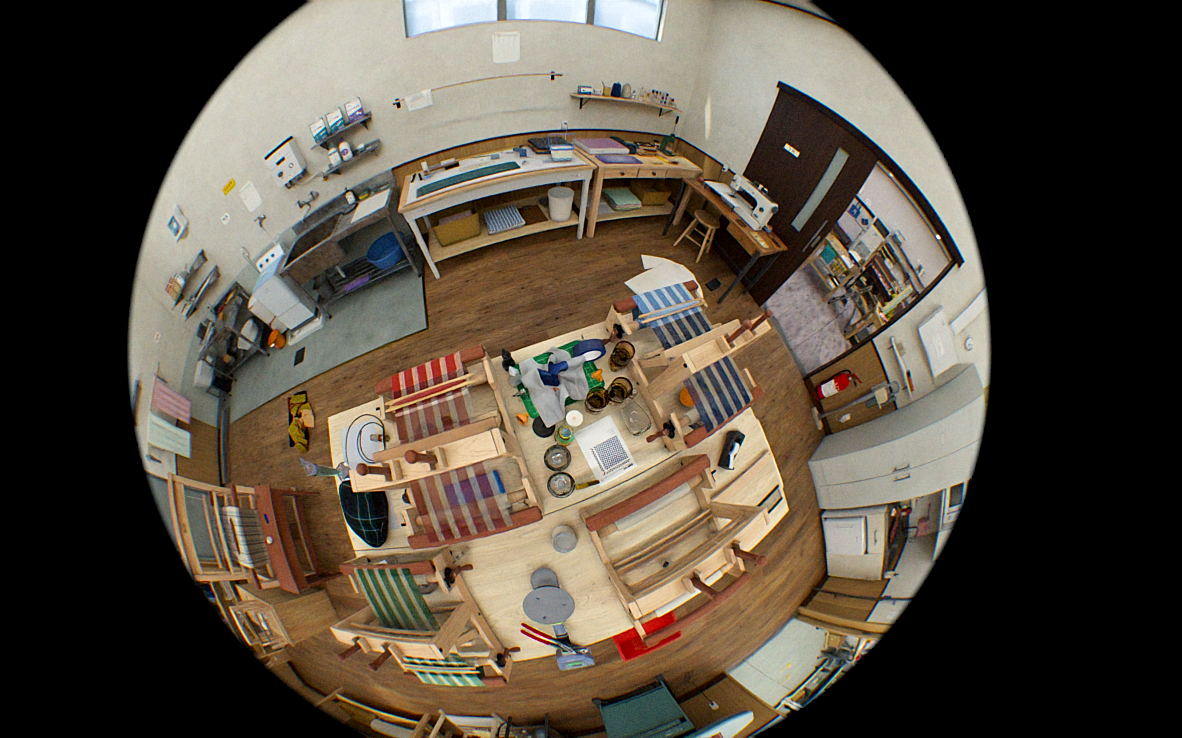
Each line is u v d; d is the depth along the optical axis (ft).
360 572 1.306
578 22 2.371
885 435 1.974
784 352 6.023
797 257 4.635
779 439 4.816
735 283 5.704
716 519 2.017
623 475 2.500
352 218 4.292
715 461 2.544
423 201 4.334
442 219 6.222
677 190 8.284
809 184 3.188
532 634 1.560
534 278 6.686
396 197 5.408
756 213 4.554
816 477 4.033
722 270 7.359
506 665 1.133
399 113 3.404
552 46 3.013
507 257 7.034
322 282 5.386
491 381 2.446
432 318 6.037
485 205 7.314
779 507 2.166
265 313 4.472
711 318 6.384
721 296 6.395
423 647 0.731
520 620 1.657
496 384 2.580
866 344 3.074
